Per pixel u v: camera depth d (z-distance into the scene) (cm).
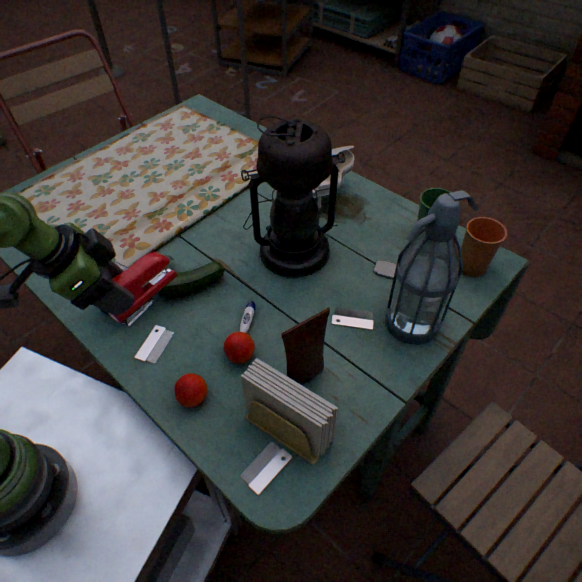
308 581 131.7
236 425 82.4
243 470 77.4
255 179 90.9
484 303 97.6
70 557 81.4
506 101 285.3
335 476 76.4
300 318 96.6
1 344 185.8
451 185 240.0
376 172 248.7
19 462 75.0
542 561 93.2
